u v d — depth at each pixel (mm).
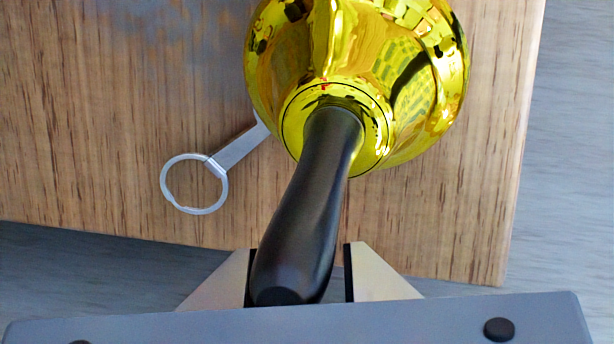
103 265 604
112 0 443
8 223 636
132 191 490
